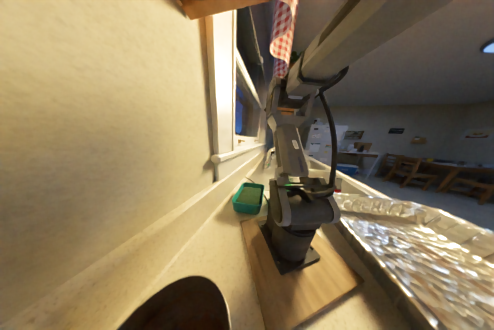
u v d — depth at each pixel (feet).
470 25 2.605
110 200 0.335
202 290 0.311
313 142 7.993
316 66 0.368
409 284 0.480
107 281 0.310
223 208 0.944
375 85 5.451
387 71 4.372
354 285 0.458
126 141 0.349
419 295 0.446
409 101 7.212
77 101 0.254
